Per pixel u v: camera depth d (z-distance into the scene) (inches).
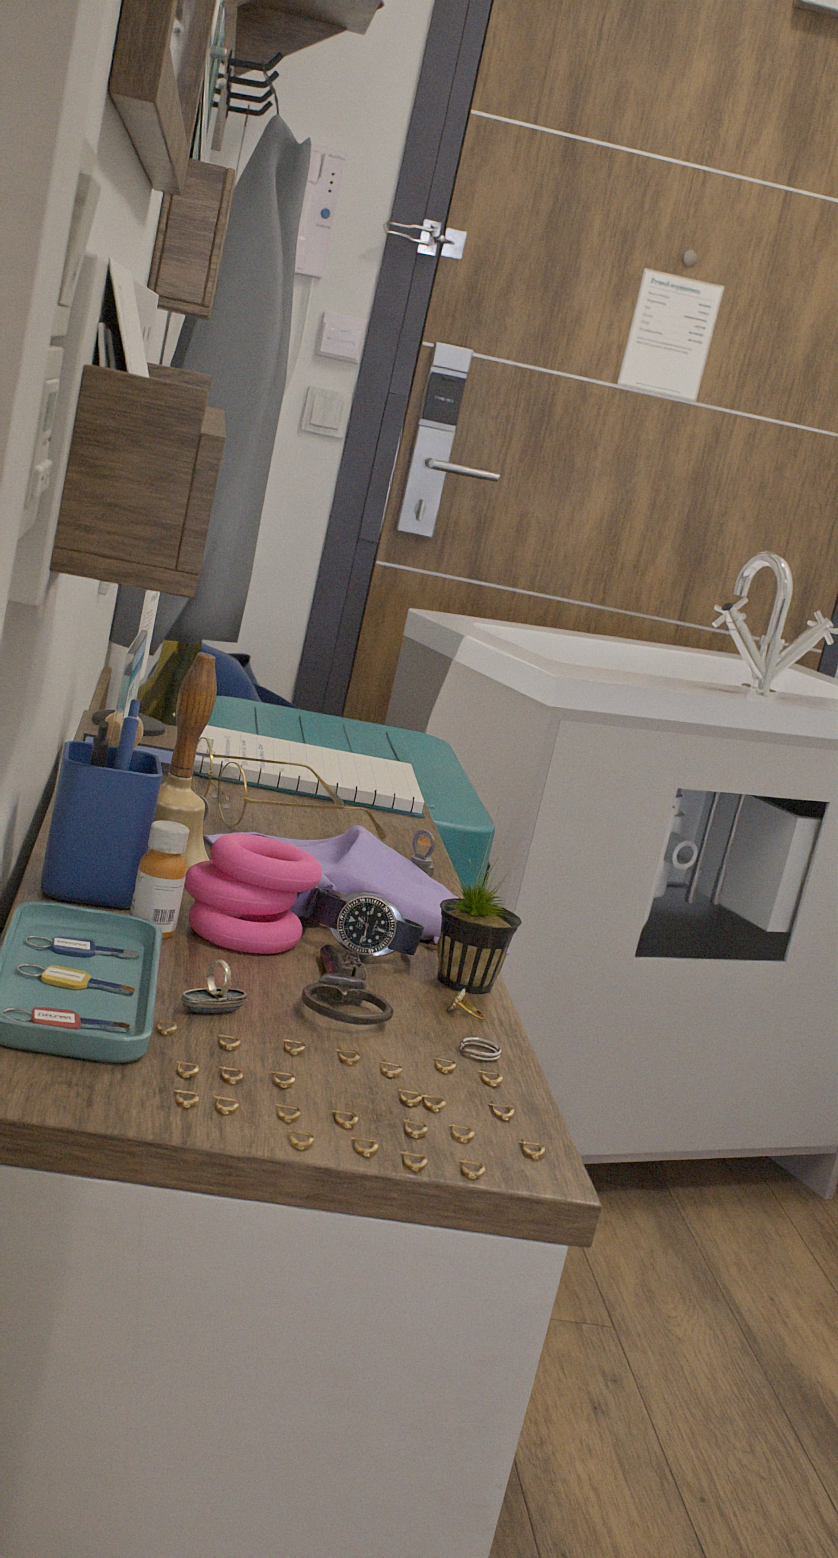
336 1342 34.57
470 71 124.77
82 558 33.31
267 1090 36.39
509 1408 35.36
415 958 46.70
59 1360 34.02
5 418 25.03
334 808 55.77
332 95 124.55
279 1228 33.83
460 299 128.59
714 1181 116.79
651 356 131.04
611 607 135.50
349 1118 35.90
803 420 133.51
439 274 127.99
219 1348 34.33
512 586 134.27
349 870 48.45
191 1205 33.51
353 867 48.65
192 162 64.90
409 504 130.94
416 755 89.69
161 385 32.69
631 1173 115.21
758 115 127.63
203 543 33.49
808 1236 111.57
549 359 130.34
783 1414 90.15
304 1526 35.52
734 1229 110.27
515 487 132.42
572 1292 97.94
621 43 125.39
